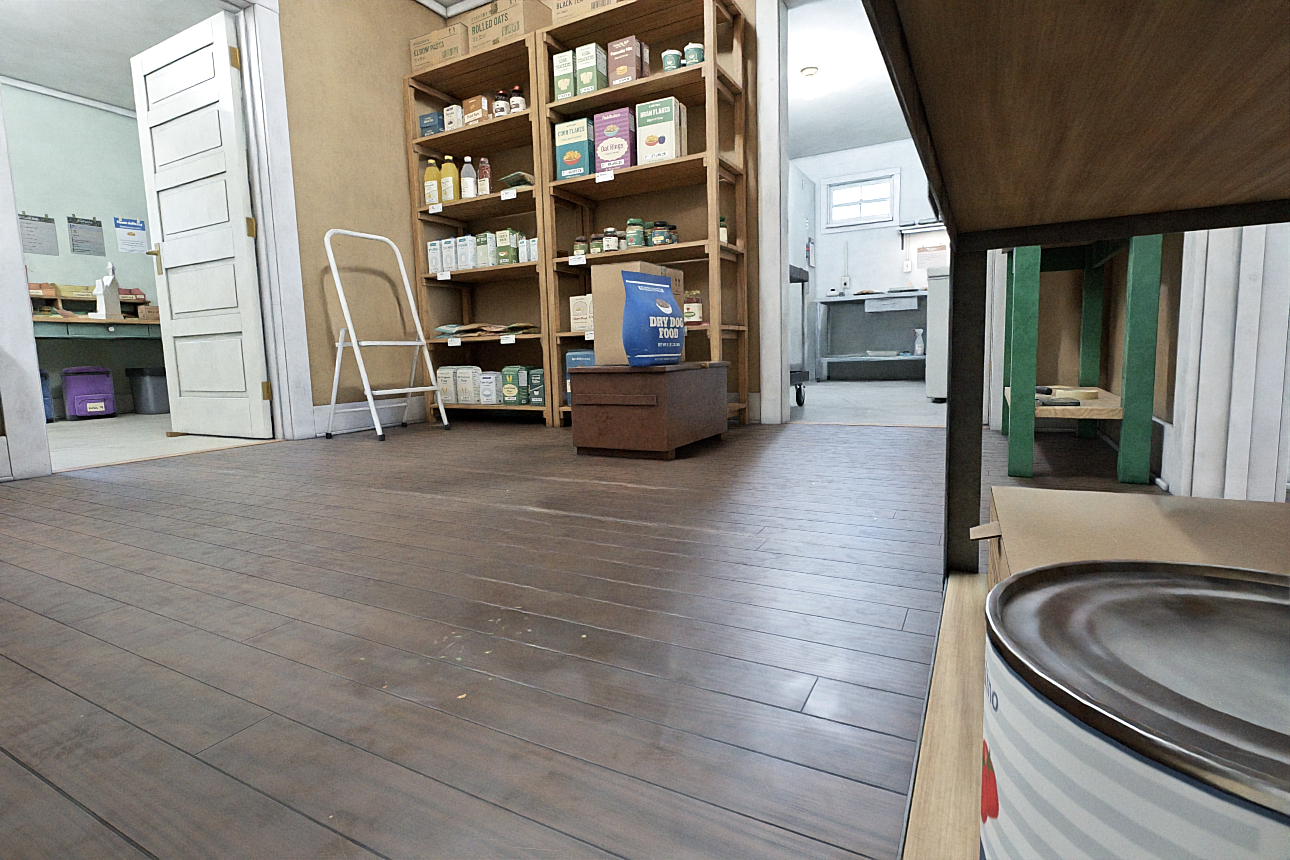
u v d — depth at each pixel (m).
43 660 0.836
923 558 1.129
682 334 2.314
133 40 4.158
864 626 0.863
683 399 2.313
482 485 1.887
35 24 3.930
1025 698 0.174
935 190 0.414
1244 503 0.526
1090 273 2.375
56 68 4.512
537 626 0.895
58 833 0.523
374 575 1.127
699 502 1.595
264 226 3.033
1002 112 0.332
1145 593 0.224
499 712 0.682
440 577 1.107
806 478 1.846
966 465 0.721
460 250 3.563
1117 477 1.705
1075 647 0.187
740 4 3.046
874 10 0.190
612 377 2.268
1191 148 0.406
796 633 0.848
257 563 1.215
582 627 0.887
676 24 3.068
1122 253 2.283
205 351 3.327
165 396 5.132
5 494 1.972
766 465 2.070
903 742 0.609
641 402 2.215
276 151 2.990
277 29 2.980
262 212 3.023
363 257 3.443
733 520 1.417
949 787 0.376
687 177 3.099
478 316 4.061
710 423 2.546
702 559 1.160
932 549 1.177
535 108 3.172
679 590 1.013
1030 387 1.740
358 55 3.385
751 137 3.091
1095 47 0.261
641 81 2.882
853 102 5.594
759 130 3.049
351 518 1.540
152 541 1.391
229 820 0.532
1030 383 1.738
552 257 3.224
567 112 3.207
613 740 0.626
